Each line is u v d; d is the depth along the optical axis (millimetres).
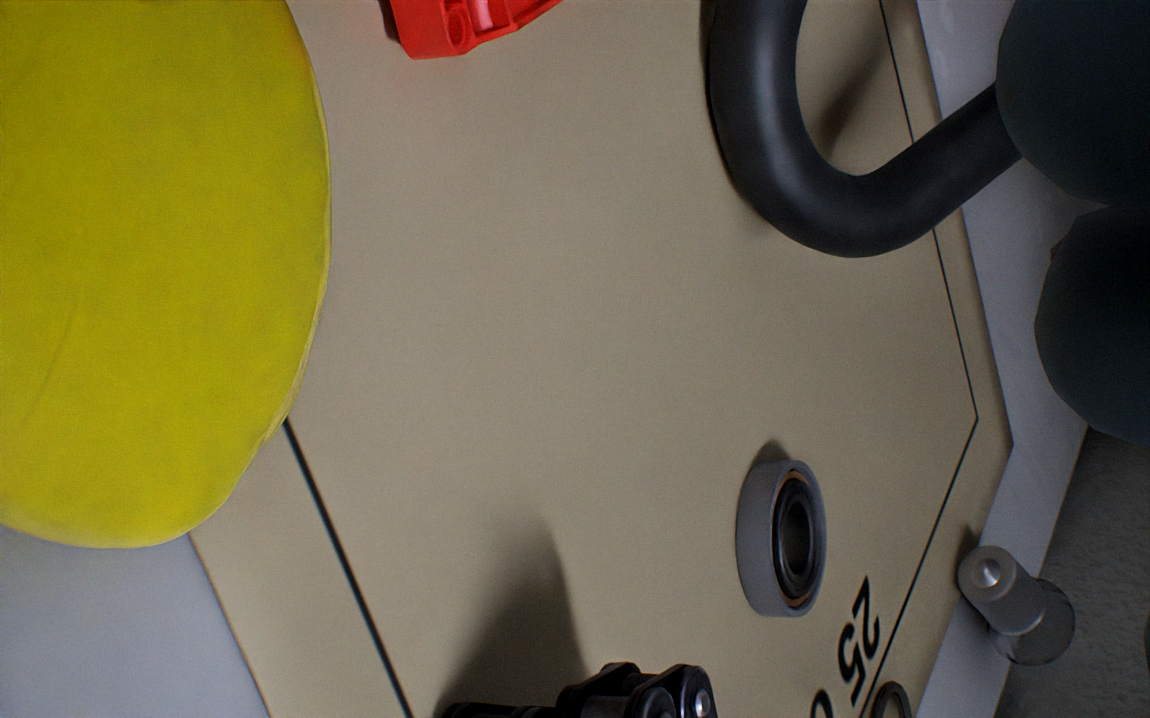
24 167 210
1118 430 128
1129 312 123
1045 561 631
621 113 368
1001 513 568
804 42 448
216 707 262
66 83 215
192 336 232
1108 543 630
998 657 560
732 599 403
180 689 256
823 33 458
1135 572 615
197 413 234
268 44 249
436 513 307
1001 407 567
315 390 281
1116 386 125
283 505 273
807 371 443
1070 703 576
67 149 215
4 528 230
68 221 214
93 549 243
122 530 231
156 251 226
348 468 287
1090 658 589
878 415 480
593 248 357
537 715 299
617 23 368
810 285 446
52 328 213
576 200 352
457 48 298
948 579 520
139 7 226
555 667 338
